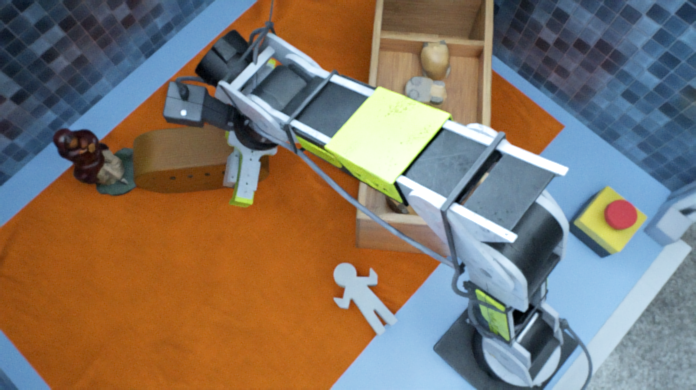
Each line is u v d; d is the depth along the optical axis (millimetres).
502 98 838
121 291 766
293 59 489
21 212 801
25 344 748
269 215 793
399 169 377
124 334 748
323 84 462
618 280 759
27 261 780
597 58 701
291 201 798
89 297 764
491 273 380
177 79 542
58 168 820
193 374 733
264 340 744
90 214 798
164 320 754
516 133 822
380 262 771
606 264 766
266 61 538
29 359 742
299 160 814
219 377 732
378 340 742
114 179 787
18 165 811
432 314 751
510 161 347
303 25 880
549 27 722
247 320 752
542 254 373
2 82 686
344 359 735
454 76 683
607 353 736
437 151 377
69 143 663
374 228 643
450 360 719
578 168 806
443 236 389
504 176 343
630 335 1551
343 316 751
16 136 767
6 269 777
